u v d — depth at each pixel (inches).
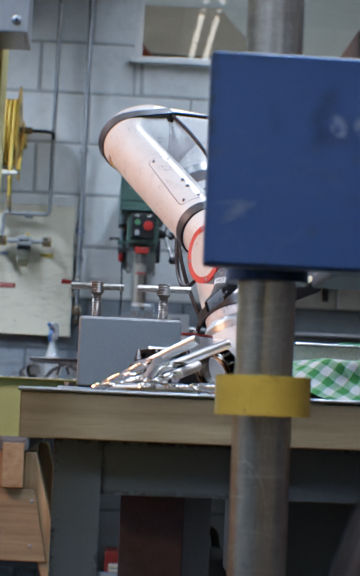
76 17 204.88
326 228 32.17
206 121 84.82
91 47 202.44
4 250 199.82
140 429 41.95
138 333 63.03
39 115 203.20
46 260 200.03
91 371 62.75
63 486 42.75
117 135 80.75
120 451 43.09
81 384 62.69
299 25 33.91
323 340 202.48
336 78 32.52
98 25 204.95
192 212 72.79
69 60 204.18
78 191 202.45
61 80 203.83
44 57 204.01
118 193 202.77
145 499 73.35
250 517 32.53
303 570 46.64
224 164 32.17
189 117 84.22
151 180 76.59
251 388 32.36
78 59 204.28
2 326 198.79
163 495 43.04
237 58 32.43
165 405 42.06
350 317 203.03
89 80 201.93
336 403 42.30
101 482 42.97
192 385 51.17
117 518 198.38
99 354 62.84
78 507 42.72
